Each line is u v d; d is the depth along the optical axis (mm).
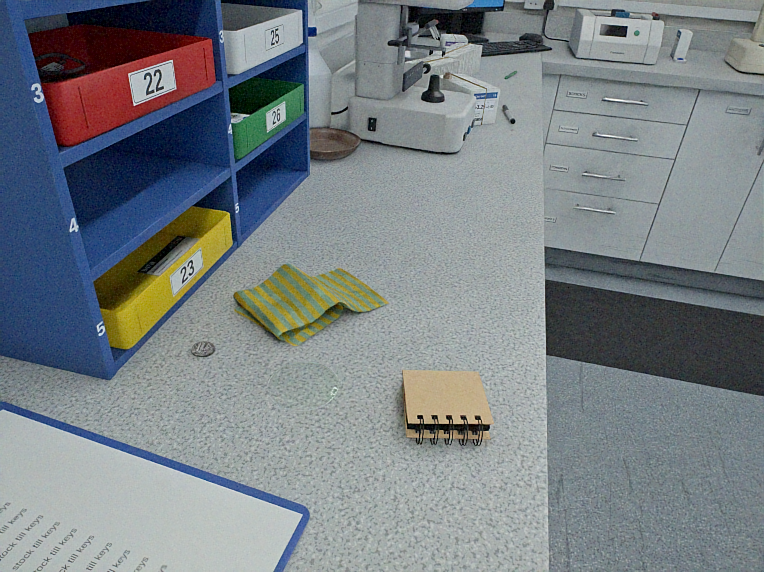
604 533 1441
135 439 487
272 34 756
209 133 696
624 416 1802
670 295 2443
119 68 478
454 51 1704
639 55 2128
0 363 558
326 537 418
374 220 877
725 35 2443
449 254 797
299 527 421
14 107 407
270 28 747
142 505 428
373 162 1094
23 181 441
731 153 2131
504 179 1055
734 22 2427
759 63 2070
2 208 461
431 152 1162
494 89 1312
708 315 2306
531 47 2253
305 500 444
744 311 2366
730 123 2079
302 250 784
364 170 1055
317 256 772
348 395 546
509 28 2633
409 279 734
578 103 2171
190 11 623
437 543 419
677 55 2266
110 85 472
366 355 599
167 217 595
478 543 421
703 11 2412
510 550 418
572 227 2434
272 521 422
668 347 2107
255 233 819
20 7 377
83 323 510
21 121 412
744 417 1827
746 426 1793
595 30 2131
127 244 536
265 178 964
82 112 447
